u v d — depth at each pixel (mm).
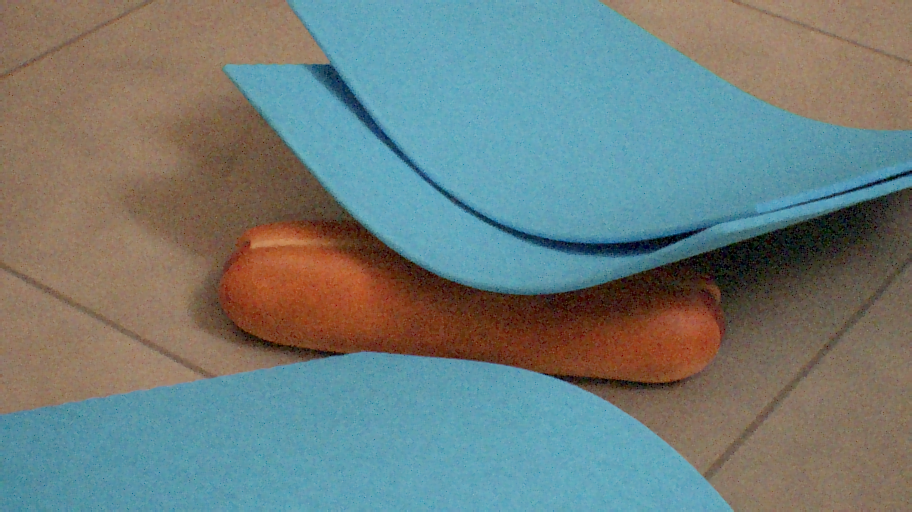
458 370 476
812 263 597
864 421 534
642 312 528
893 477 515
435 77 597
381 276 534
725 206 528
